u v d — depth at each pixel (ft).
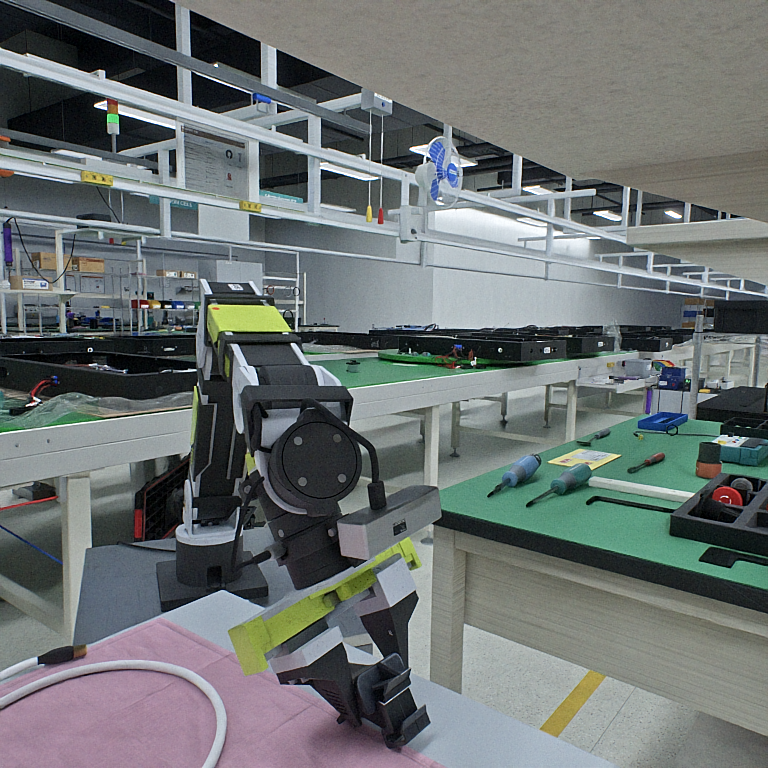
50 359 8.271
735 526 2.734
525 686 6.312
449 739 1.584
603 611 2.947
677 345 19.714
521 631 3.212
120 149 30.767
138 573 3.229
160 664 1.844
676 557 2.618
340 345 16.095
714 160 1.150
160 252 41.612
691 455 4.522
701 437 5.197
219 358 1.965
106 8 27.118
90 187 37.777
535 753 1.543
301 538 1.587
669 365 17.584
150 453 5.942
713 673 2.685
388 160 34.562
